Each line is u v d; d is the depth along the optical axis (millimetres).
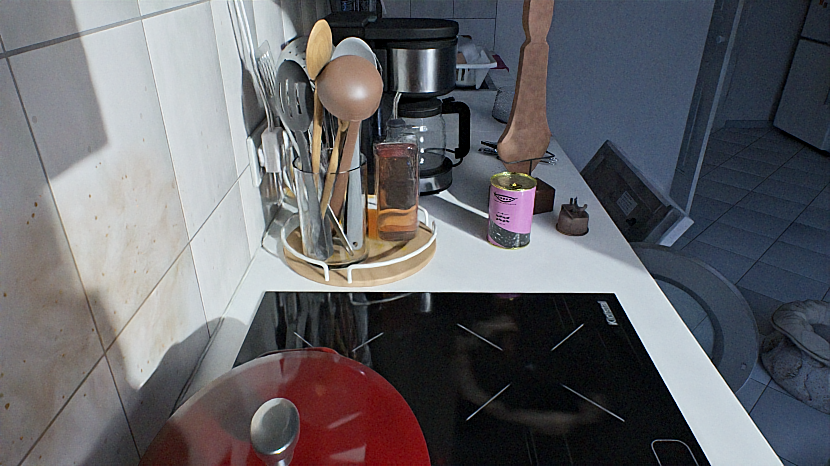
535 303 778
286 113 740
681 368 665
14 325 366
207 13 700
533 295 795
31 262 382
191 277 654
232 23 795
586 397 617
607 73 2666
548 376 647
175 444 412
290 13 1155
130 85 513
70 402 426
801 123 4052
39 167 390
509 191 875
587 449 554
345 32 960
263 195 958
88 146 448
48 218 399
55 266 407
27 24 377
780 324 1864
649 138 2814
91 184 452
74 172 430
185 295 637
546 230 984
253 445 363
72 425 428
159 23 570
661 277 1248
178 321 619
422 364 666
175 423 435
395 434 421
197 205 670
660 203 1476
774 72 4331
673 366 668
